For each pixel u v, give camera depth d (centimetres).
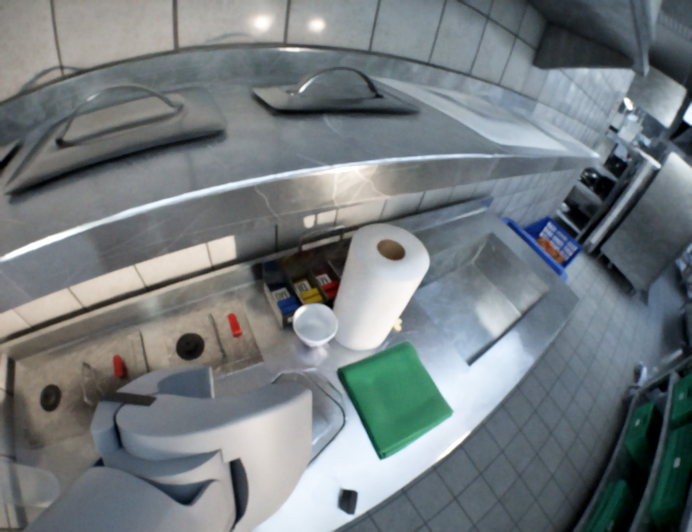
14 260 8.2
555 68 50.3
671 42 97.7
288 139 17.5
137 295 50.6
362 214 70.2
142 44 22.5
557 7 31.4
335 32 33.2
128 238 11.7
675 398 78.5
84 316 42.3
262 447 12.2
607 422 124.9
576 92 78.3
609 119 127.6
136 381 13.4
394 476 38.7
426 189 21.9
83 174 12.7
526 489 100.5
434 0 33.6
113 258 11.9
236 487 12.2
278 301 56.0
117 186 12.1
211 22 24.9
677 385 83.9
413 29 37.3
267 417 12.6
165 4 20.2
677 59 114.5
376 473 38.9
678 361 102.5
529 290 83.1
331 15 30.8
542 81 63.4
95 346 43.7
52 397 33.4
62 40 16.0
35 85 17.3
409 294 41.5
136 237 12.0
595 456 108.8
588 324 187.7
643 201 188.9
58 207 10.5
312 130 19.2
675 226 157.8
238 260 59.7
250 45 29.8
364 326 47.0
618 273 257.4
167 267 50.2
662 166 155.6
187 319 52.2
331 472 38.4
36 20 12.0
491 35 43.6
